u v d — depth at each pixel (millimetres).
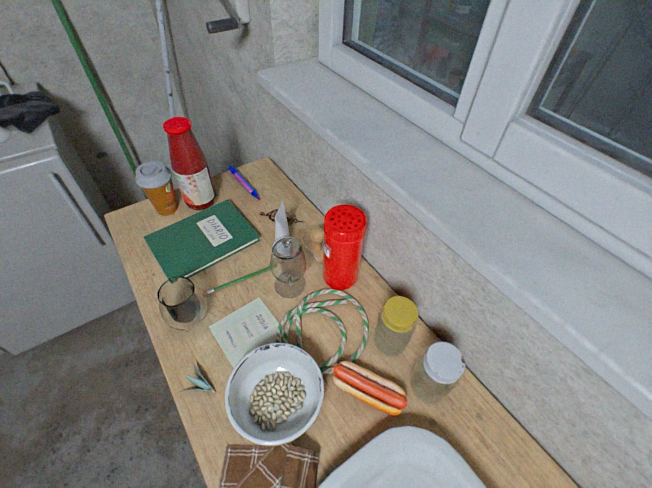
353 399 591
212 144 1602
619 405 422
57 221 1221
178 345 644
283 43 775
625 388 354
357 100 700
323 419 569
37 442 1311
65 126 1592
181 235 795
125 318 1656
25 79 1411
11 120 1154
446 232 478
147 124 1792
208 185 836
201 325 671
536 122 471
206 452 534
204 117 1519
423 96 615
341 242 616
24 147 1107
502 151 495
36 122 1169
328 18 723
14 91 1338
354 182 715
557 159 438
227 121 1265
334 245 631
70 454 1289
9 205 1104
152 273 747
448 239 480
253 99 980
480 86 483
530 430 577
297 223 858
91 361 1517
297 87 729
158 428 1355
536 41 403
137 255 777
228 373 613
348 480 478
